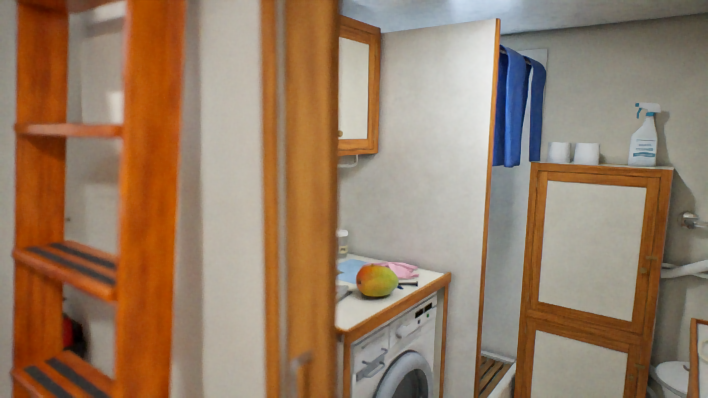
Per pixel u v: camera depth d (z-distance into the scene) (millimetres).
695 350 1366
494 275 2655
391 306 1567
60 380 913
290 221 735
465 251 1913
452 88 1866
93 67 1022
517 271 2573
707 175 2034
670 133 2096
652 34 2094
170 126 732
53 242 985
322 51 659
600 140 2266
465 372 1976
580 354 2217
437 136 1929
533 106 2169
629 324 2073
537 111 2274
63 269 804
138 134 691
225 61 760
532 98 2156
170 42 718
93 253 906
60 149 987
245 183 765
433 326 1934
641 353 2057
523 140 2474
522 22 2185
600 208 2094
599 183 2080
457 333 1977
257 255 768
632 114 2175
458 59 1837
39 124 836
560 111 2359
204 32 783
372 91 2020
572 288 2204
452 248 1946
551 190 2211
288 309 761
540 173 2226
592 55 2245
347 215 2260
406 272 1906
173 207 751
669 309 2175
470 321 1935
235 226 793
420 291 1730
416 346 1821
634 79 2155
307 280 728
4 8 1137
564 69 2326
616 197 2052
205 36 783
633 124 2177
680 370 2004
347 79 1877
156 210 728
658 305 2200
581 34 2263
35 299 977
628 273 2057
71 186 1155
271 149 703
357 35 1892
